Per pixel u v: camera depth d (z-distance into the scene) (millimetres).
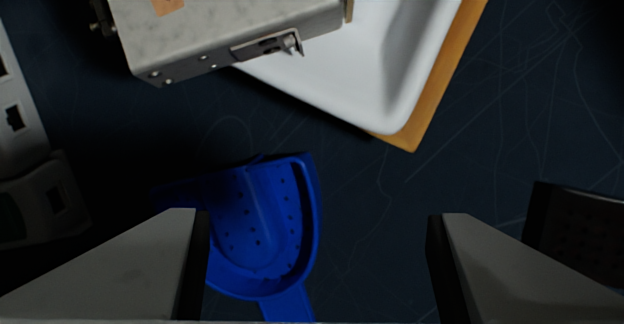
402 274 343
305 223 347
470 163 319
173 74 259
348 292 353
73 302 106
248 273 363
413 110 280
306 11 238
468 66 307
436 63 273
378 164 330
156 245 121
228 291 355
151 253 119
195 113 347
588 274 307
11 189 356
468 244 124
